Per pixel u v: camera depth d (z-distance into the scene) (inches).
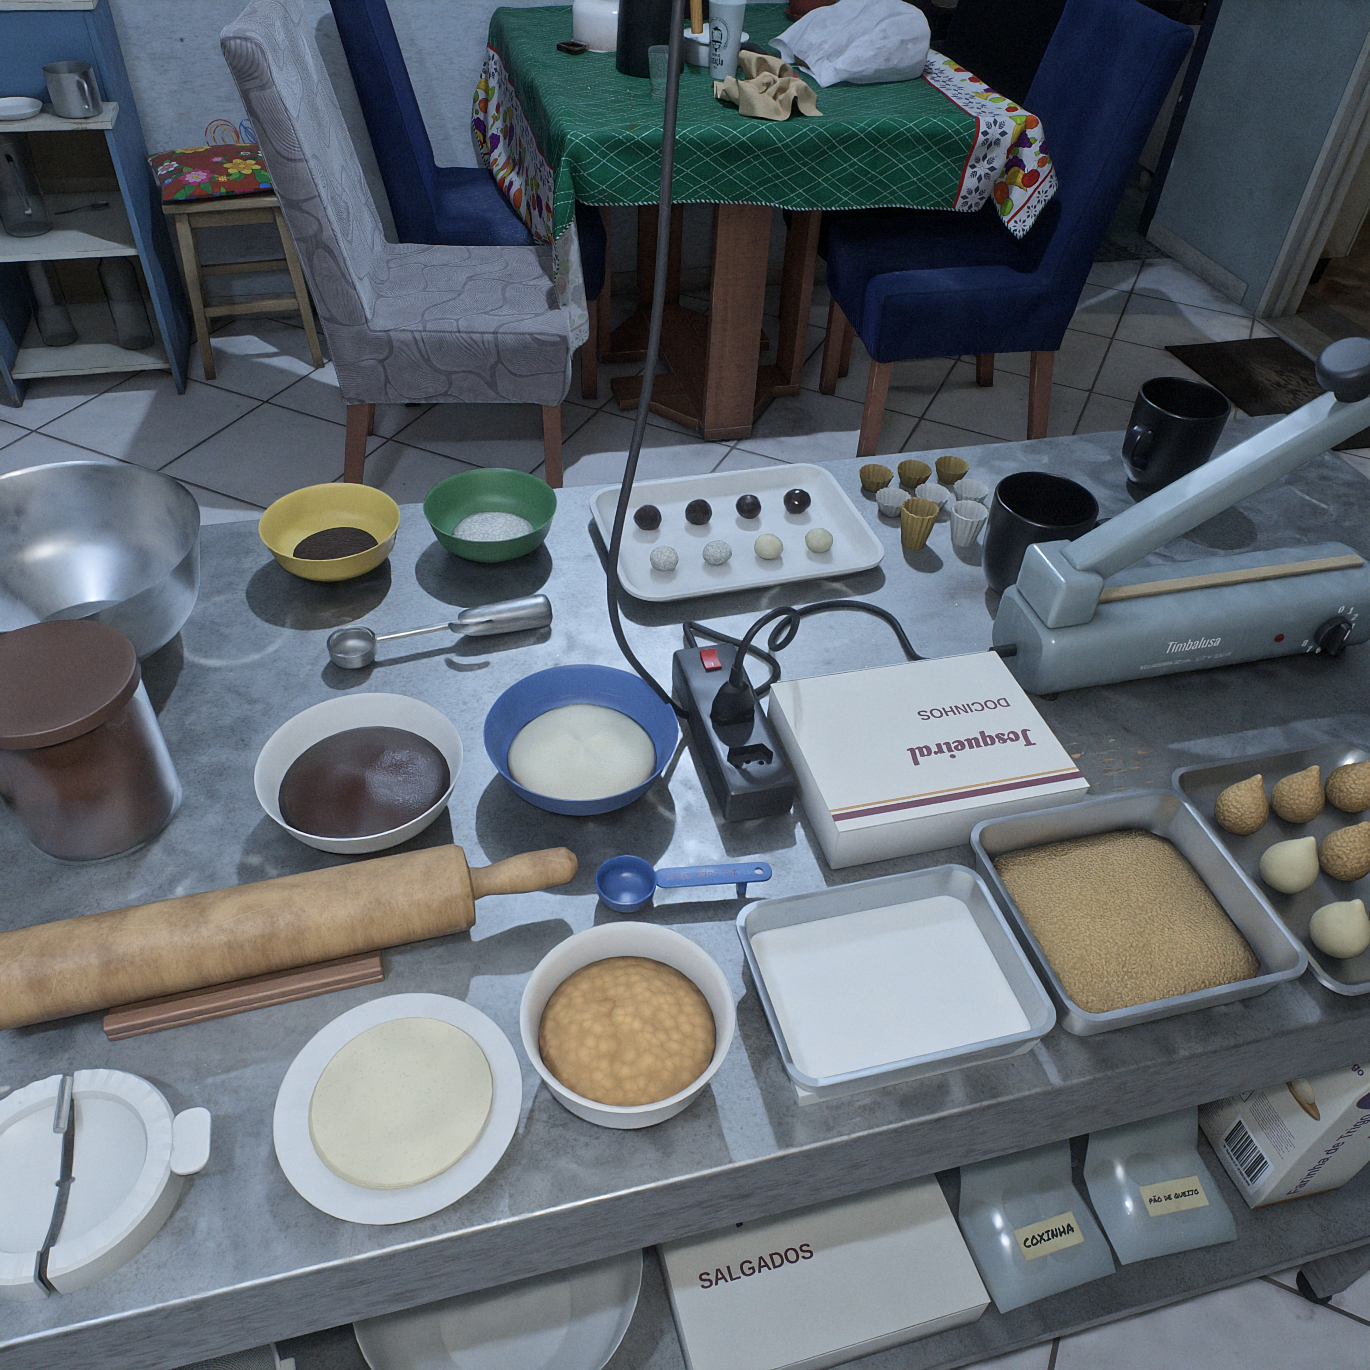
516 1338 44.05
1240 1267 47.43
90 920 25.95
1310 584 37.00
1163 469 44.41
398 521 39.10
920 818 30.48
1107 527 34.26
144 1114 24.06
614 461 109.56
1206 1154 51.00
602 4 101.48
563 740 32.59
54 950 25.29
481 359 90.57
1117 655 35.45
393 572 39.89
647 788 31.44
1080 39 98.91
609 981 26.18
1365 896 31.18
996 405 121.50
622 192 89.00
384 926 26.95
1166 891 29.88
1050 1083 26.65
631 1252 43.09
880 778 31.39
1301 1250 48.07
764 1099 26.02
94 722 27.20
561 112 88.00
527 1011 24.81
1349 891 31.28
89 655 28.58
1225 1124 50.02
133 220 103.22
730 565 41.01
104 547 38.00
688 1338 42.41
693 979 26.49
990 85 114.77
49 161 112.20
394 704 32.83
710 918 29.66
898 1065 25.08
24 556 37.11
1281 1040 28.17
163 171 107.81
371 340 88.51
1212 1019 28.13
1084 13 98.60
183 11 107.75
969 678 34.66
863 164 92.76
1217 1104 50.42
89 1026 26.56
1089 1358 53.21
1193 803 33.46
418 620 38.02
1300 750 34.26
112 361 112.53
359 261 89.44
